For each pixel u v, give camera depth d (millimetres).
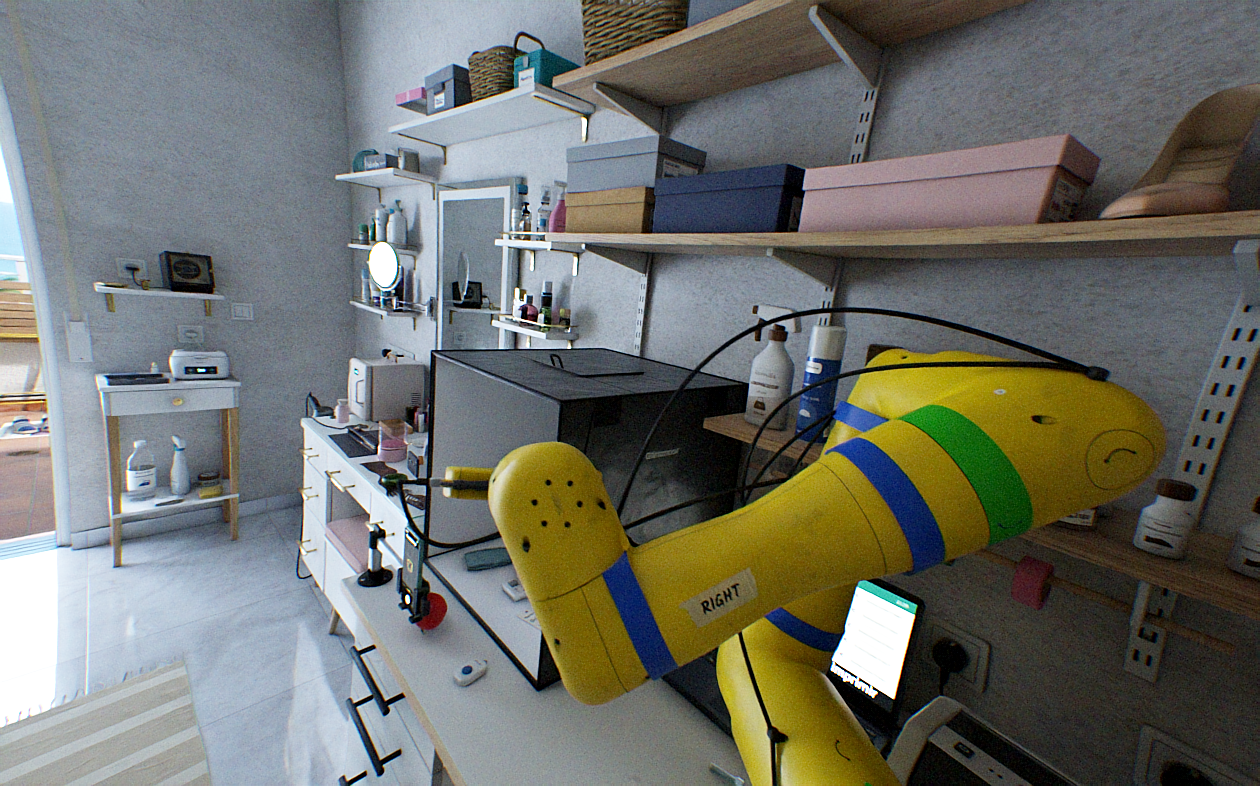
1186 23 779
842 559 480
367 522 1753
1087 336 838
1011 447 473
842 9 879
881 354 714
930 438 490
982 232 694
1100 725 872
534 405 1440
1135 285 805
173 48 2690
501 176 1994
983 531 476
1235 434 759
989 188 725
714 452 1175
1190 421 781
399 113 2604
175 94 2713
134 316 2761
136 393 2575
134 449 2863
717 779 855
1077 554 688
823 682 672
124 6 2595
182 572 2664
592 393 960
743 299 1245
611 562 482
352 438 2215
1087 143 833
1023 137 880
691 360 1371
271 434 3186
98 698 1997
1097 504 496
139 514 2933
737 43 1003
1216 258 761
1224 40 759
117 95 2615
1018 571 793
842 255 998
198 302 2881
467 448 1338
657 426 566
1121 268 813
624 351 1557
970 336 932
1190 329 776
